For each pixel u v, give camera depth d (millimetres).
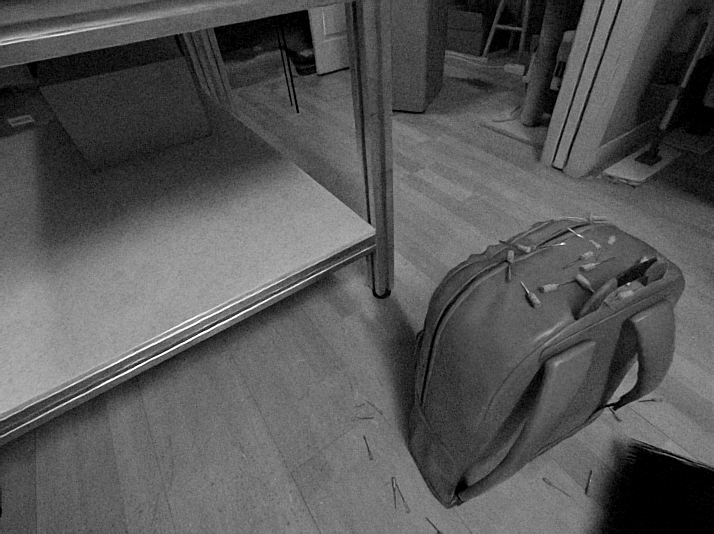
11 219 890
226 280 688
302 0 459
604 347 424
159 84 1031
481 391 376
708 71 1492
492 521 587
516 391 385
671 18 1089
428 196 1270
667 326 402
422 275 995
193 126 1140
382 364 805
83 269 737
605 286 315
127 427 737
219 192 921
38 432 741
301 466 664
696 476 522
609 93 1100
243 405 756
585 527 574
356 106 630
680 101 1493
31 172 1068
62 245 800
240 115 1930
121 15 379
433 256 1047
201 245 770
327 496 627
